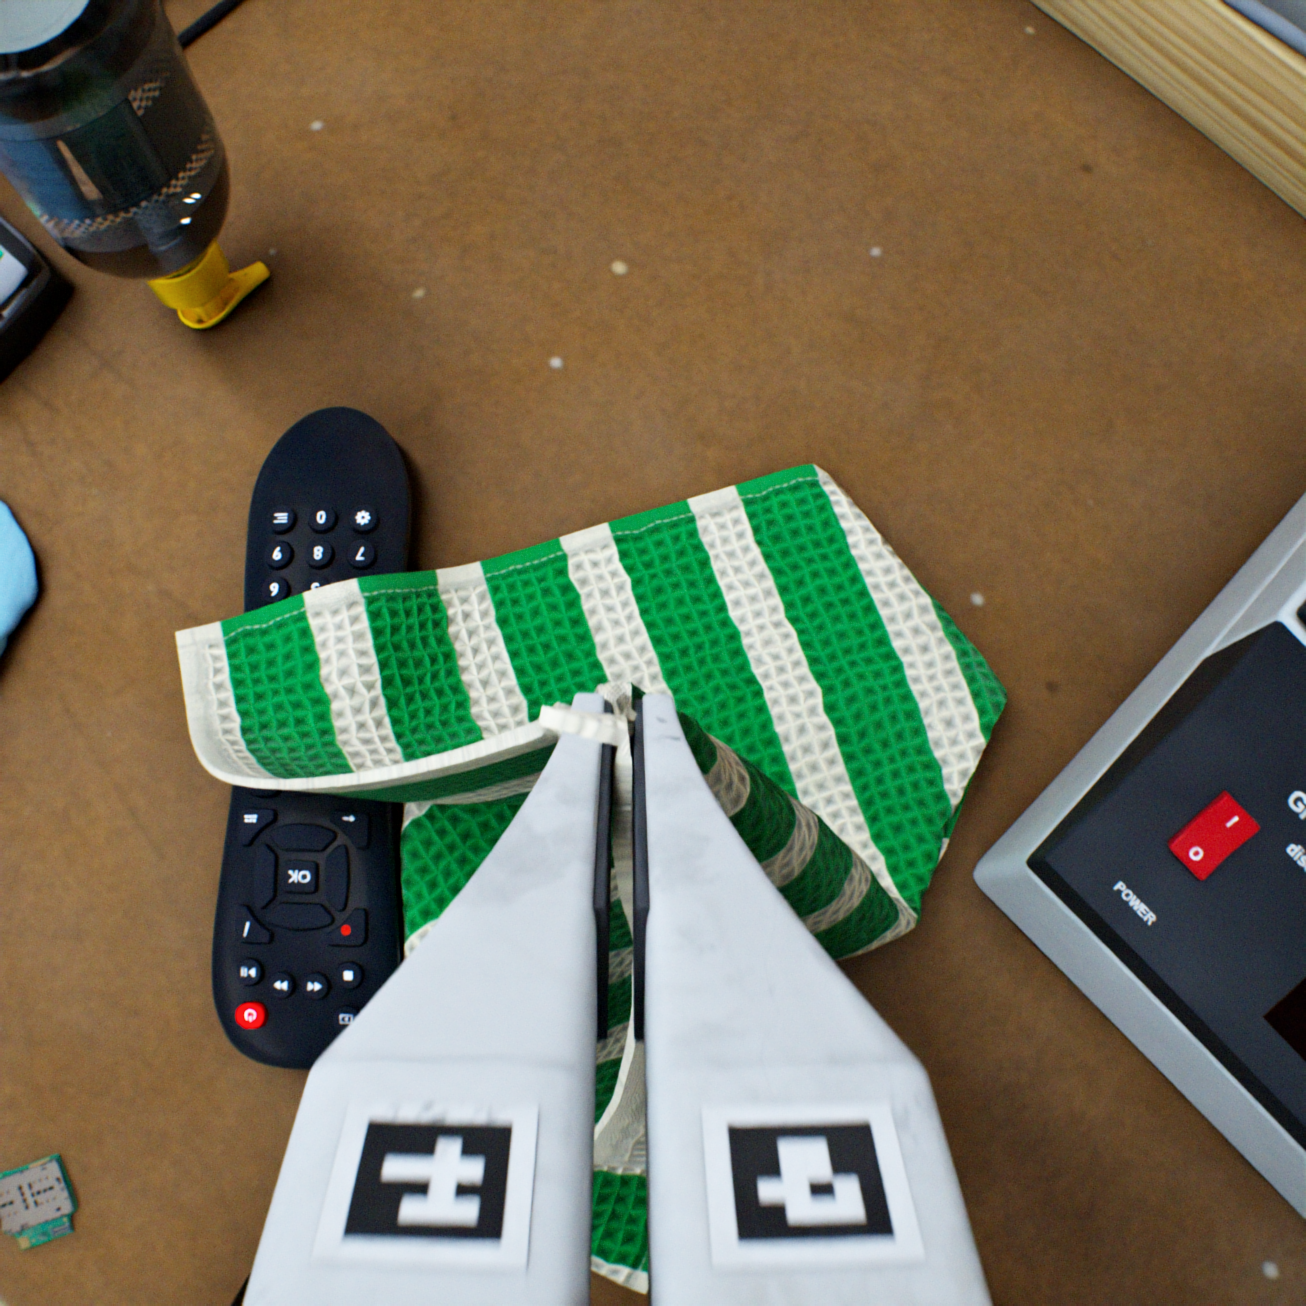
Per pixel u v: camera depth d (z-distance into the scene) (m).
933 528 0.409
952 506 0.411
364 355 0.414
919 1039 0.369
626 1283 0.340
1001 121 0.453
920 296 0.431
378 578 0.366
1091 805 0.301
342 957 0.347
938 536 0.408
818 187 0.440
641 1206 0.343
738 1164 0.073
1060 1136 0.363
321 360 0.413
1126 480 0.417
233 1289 0.340
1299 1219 0.359
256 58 0.445
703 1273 0.066
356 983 0.345
